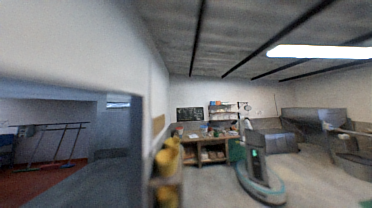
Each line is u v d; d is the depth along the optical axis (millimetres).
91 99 1971
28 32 216
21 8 208
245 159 1611
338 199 1062
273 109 2570
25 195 1250
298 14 801
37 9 232
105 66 427
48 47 247
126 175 1545
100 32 411
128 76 604
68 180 1483
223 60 1690
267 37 1068
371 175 1251
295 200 1067
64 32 283
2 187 1393
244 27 959
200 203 1072
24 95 1146
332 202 1033
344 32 956
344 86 1885
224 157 1754
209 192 1200
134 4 739
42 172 1692
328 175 1400
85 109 2148
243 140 1390
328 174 1418
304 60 1461
